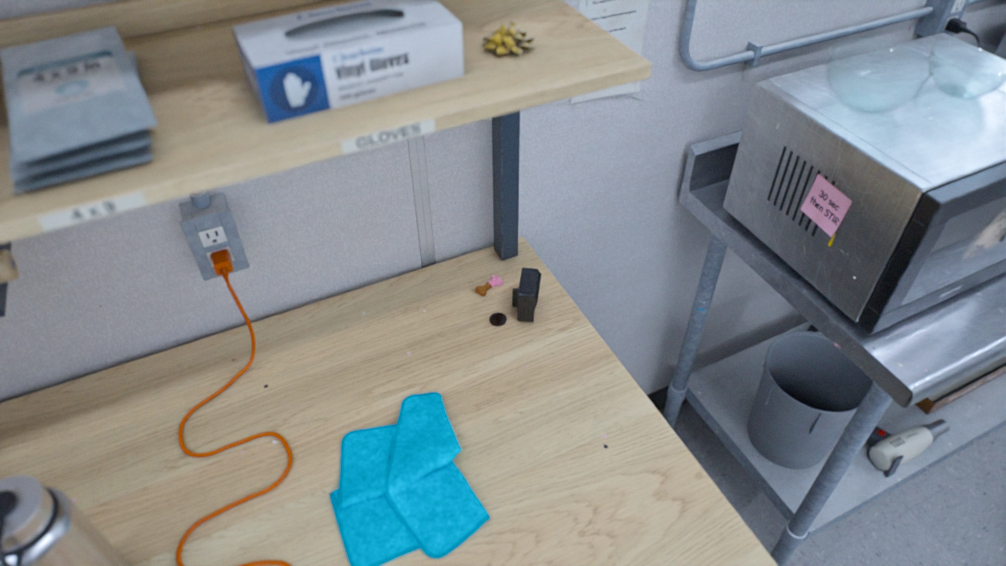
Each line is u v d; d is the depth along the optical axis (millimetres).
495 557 860
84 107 583
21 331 1000
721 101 1371
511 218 1211
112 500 916
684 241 1616
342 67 641
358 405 1033
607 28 1132
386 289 1217
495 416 1018
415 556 861
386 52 653
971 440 1737
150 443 982
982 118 1093
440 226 1243
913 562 1746
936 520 1830
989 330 1141
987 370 1851
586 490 929
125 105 586
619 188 1396
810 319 1211
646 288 1667
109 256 990
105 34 700
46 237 930
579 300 1574
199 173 583
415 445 958
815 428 1530
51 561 677
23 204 551
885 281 1054
